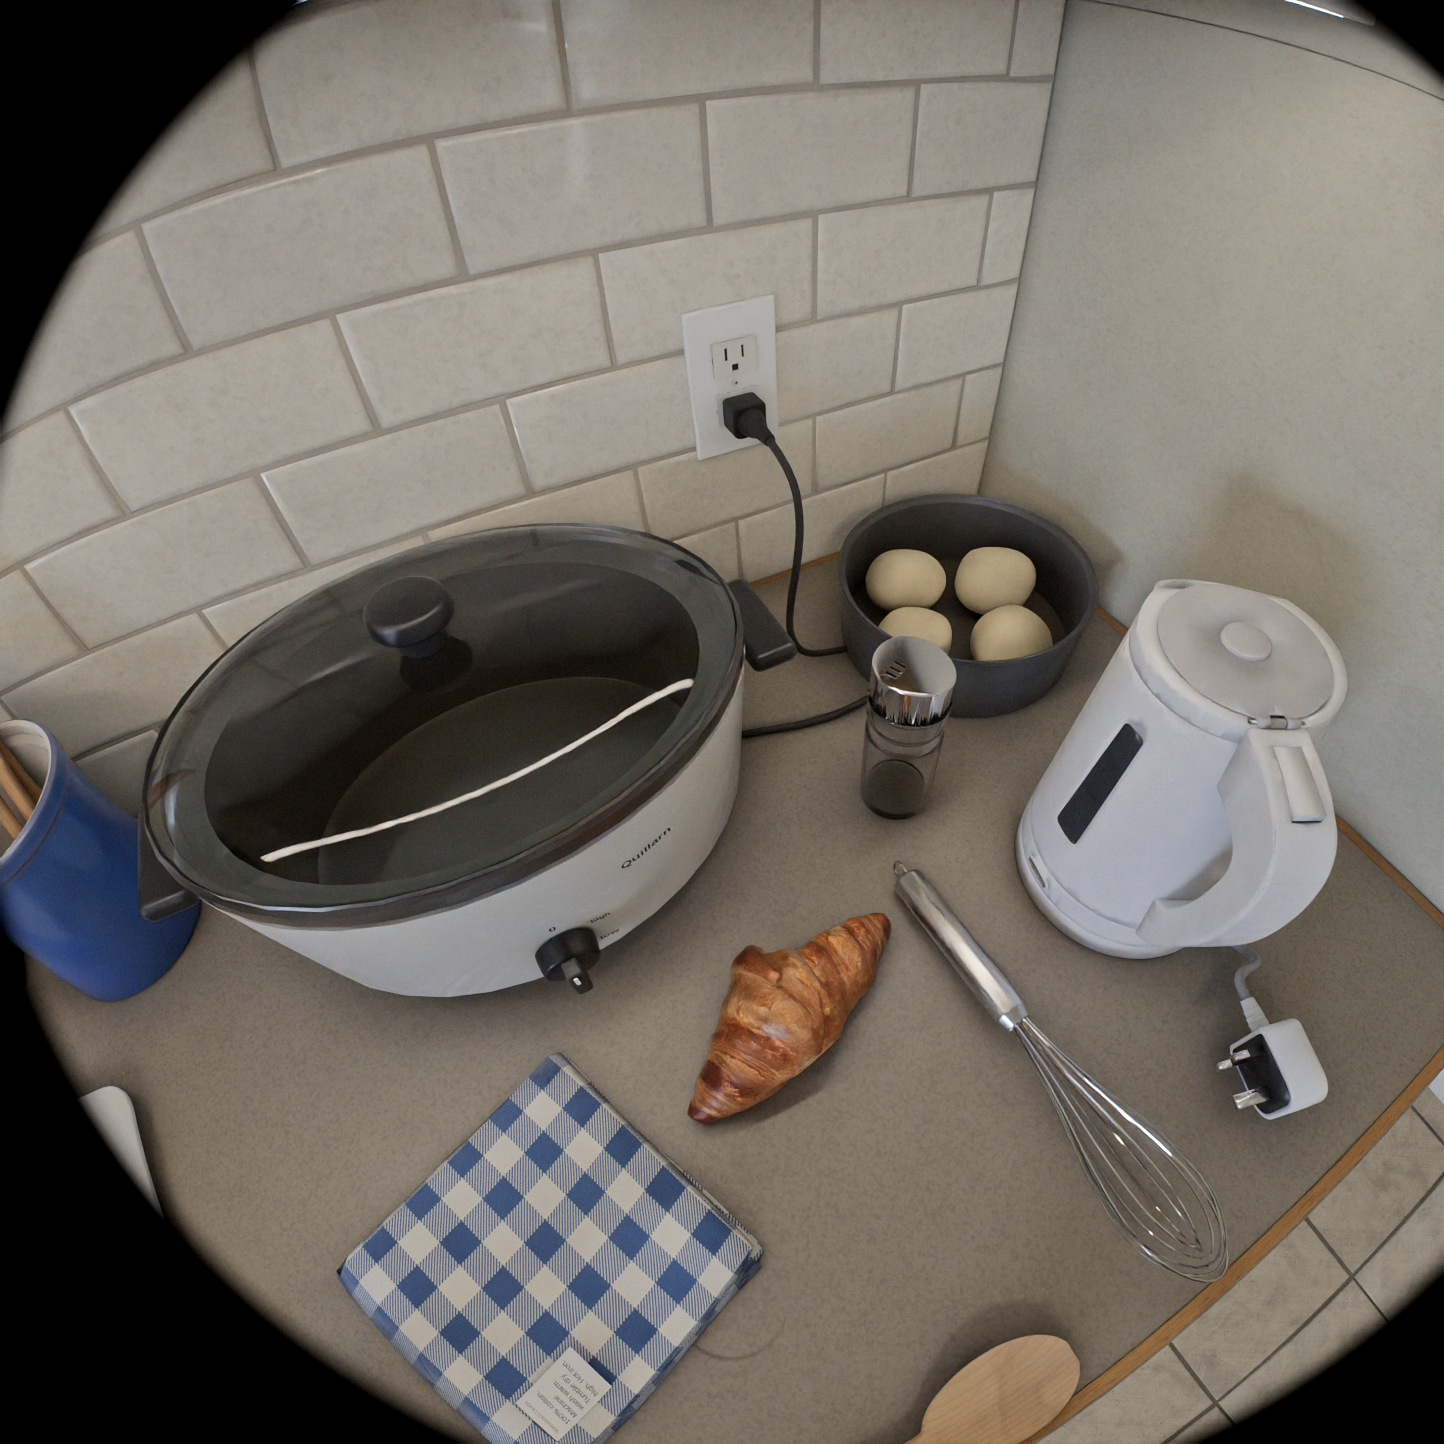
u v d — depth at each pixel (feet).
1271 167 1.305
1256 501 1.655
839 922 1.572
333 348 1.278
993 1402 1.004
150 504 1.265
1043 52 1.557
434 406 1.451
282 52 0.915
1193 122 1.396
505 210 1.275
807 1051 1.273
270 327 1.199
